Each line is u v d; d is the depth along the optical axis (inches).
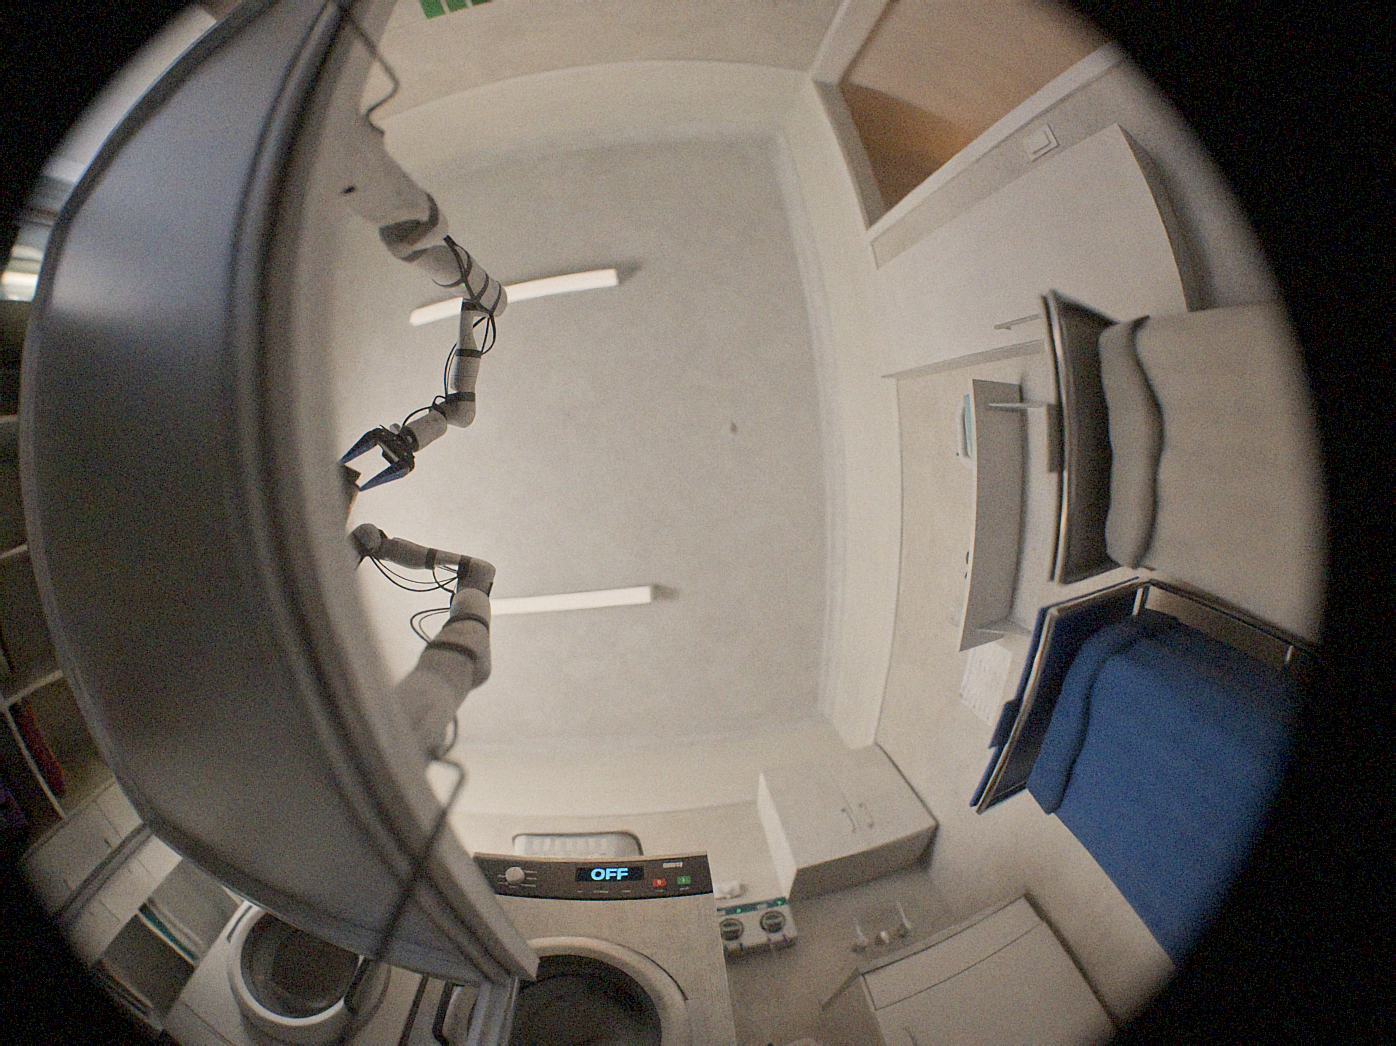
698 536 87.16
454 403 38.17
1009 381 32.32
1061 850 20.01
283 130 5.73
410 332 77.51
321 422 9.85
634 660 93.57
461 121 52.33
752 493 85.07
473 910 13.31
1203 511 5.94
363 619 11.46
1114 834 7.85
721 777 82.82
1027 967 12.58
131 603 11.62
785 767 68.67
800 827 53.65
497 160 67.09
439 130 53.16
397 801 11.59
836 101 42.44
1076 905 13.93
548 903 31.05
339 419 81.59
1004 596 36.30
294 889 16.69
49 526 10.74
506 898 31.39
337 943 15.54
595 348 78.88
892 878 46.19
